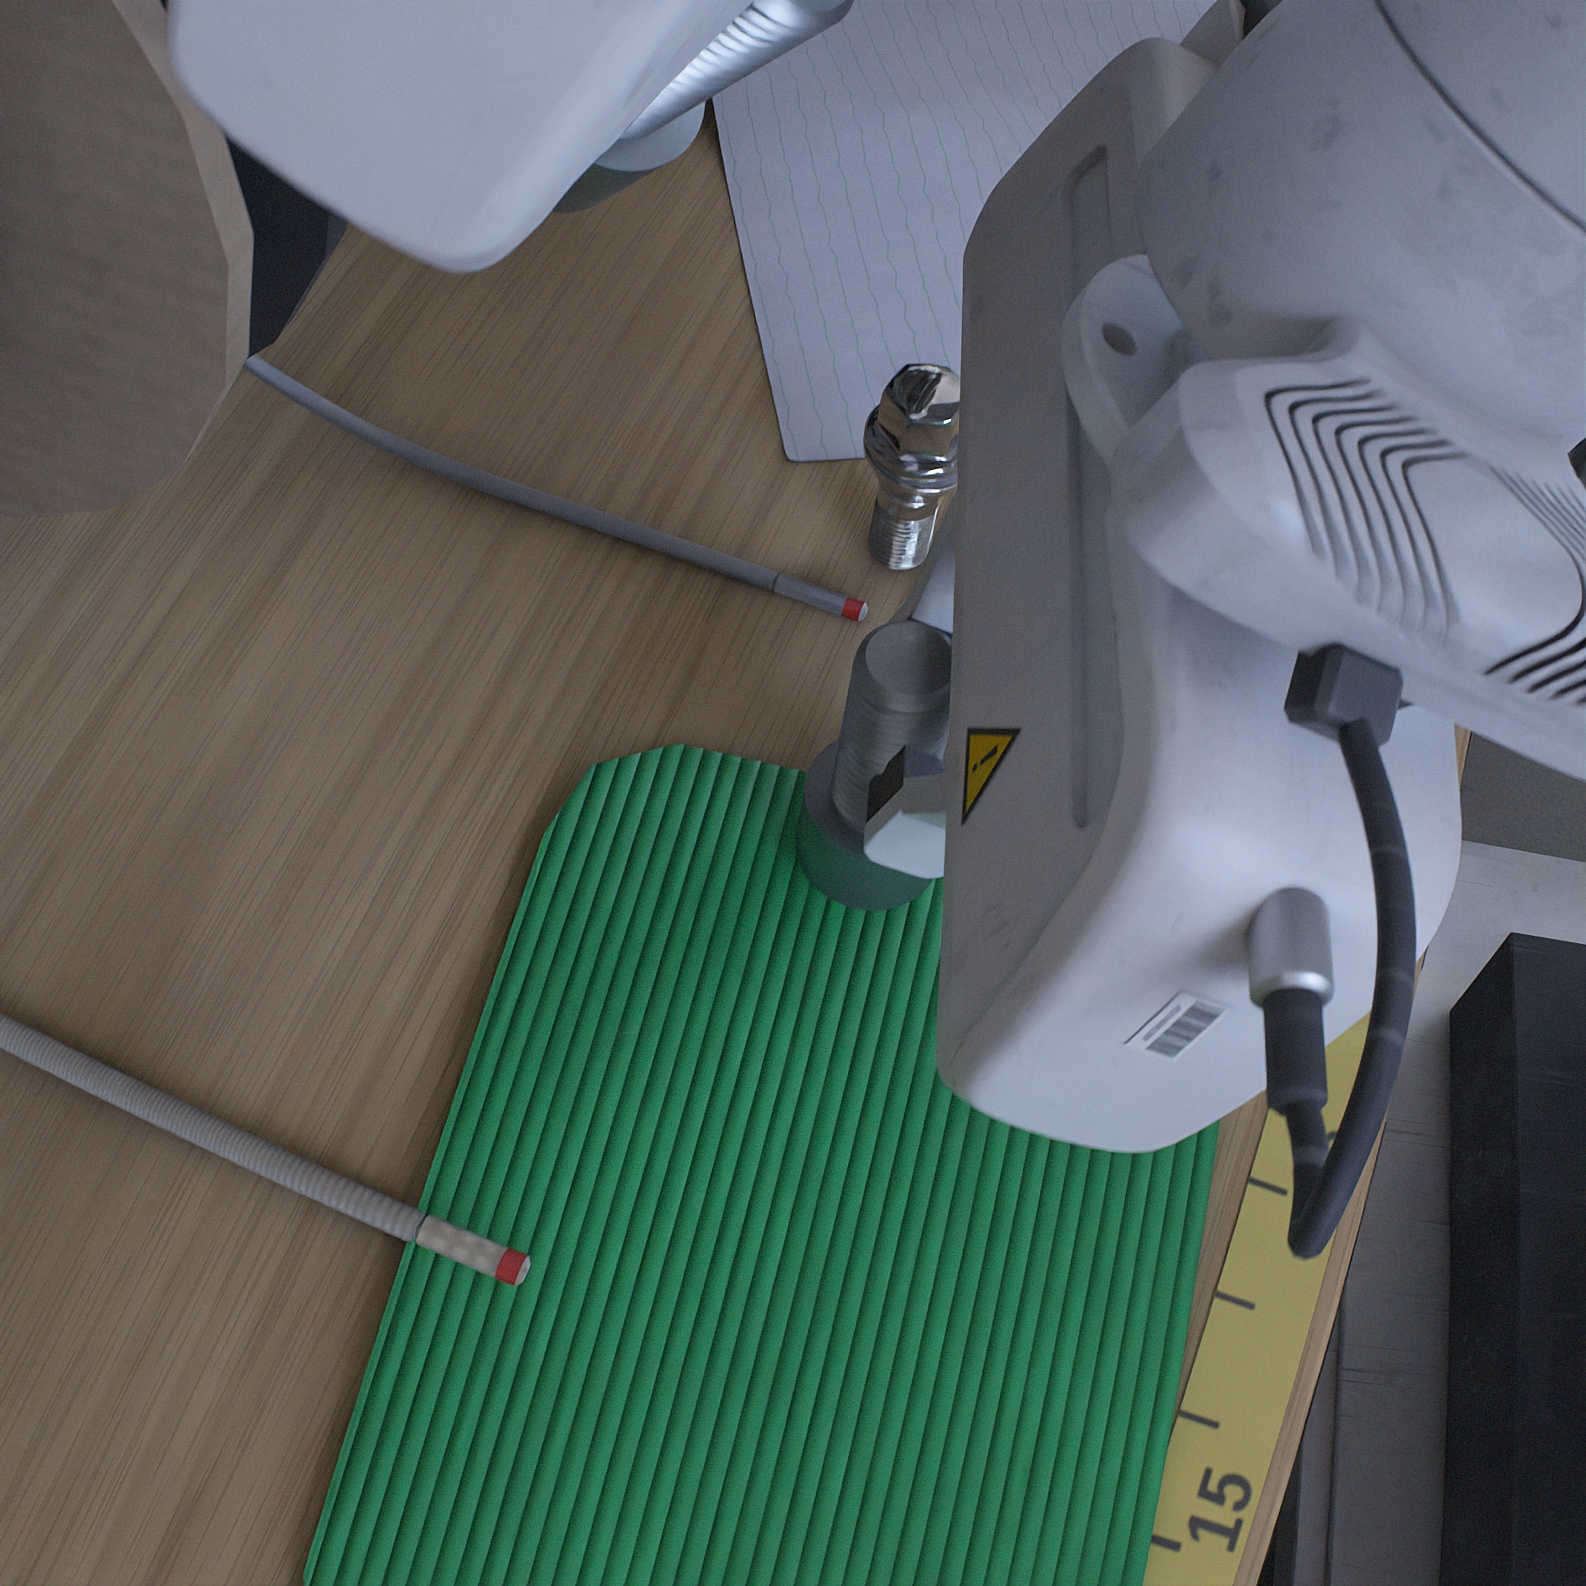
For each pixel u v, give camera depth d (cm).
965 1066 28.3
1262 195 24.7
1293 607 23.0
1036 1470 35.2
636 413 47.8
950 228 52.1
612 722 43.1
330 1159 37.4
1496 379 24.4
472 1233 36.5
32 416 36.4
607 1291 36.3
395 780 41.9
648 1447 34.8
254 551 44.7
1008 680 31.1
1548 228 22.6
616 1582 33.4
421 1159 37.6
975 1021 28.2
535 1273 36.3
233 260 31.0
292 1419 34.7
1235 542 22.3
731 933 40.3
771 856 41.4
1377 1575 99.1
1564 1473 92.5
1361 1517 100.8
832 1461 35.0
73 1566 32.7
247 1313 35.7
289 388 45.4
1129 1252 37.6
